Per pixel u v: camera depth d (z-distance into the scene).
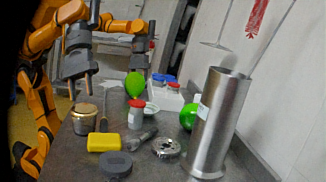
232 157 0.600
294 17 0.555
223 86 0.399
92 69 0.419
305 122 0.506
